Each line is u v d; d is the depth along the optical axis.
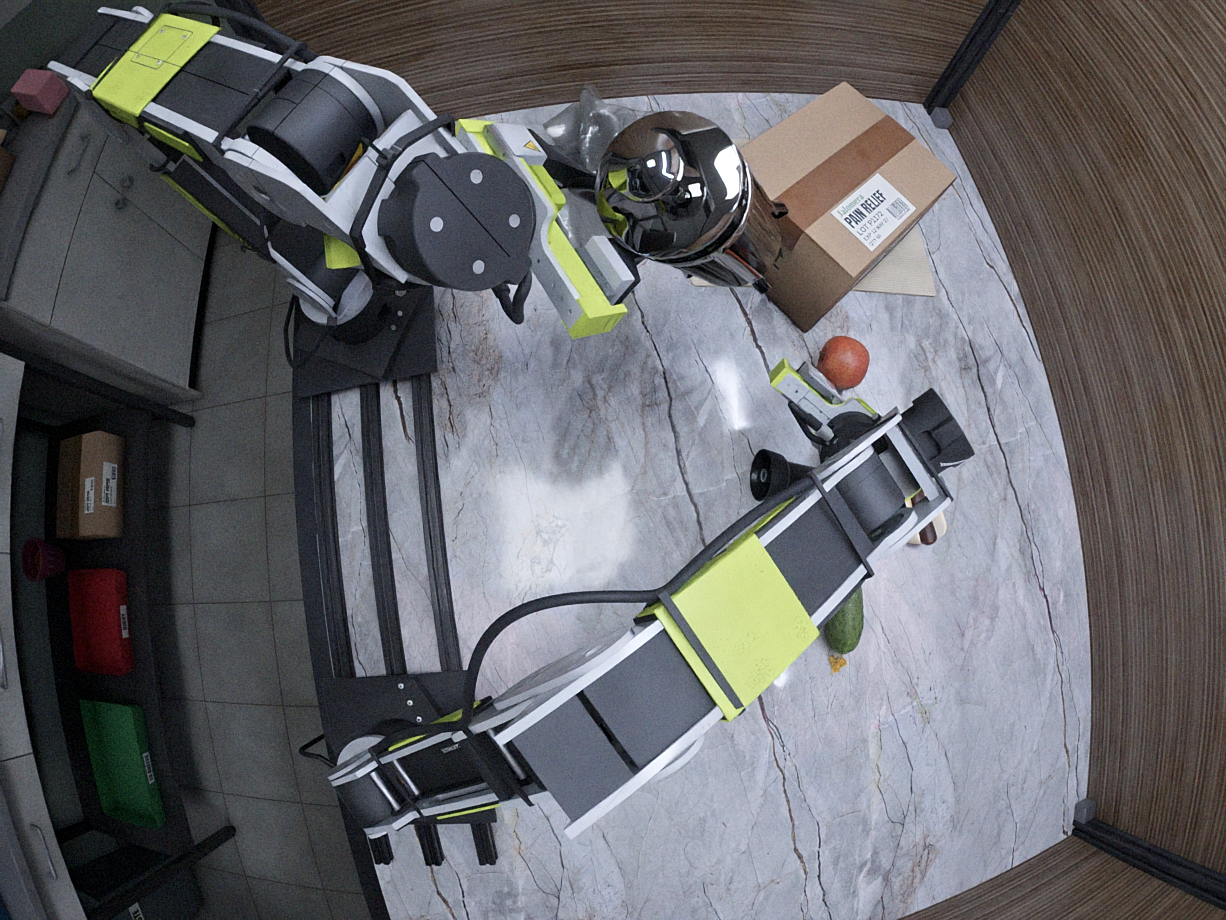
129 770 1.133
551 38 0.581
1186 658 0.388
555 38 0.582
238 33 0.422
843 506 0.316
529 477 0.621
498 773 0.291
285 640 1.440
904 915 0.518
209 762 1.370
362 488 0.620
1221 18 0.156
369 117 0.215
